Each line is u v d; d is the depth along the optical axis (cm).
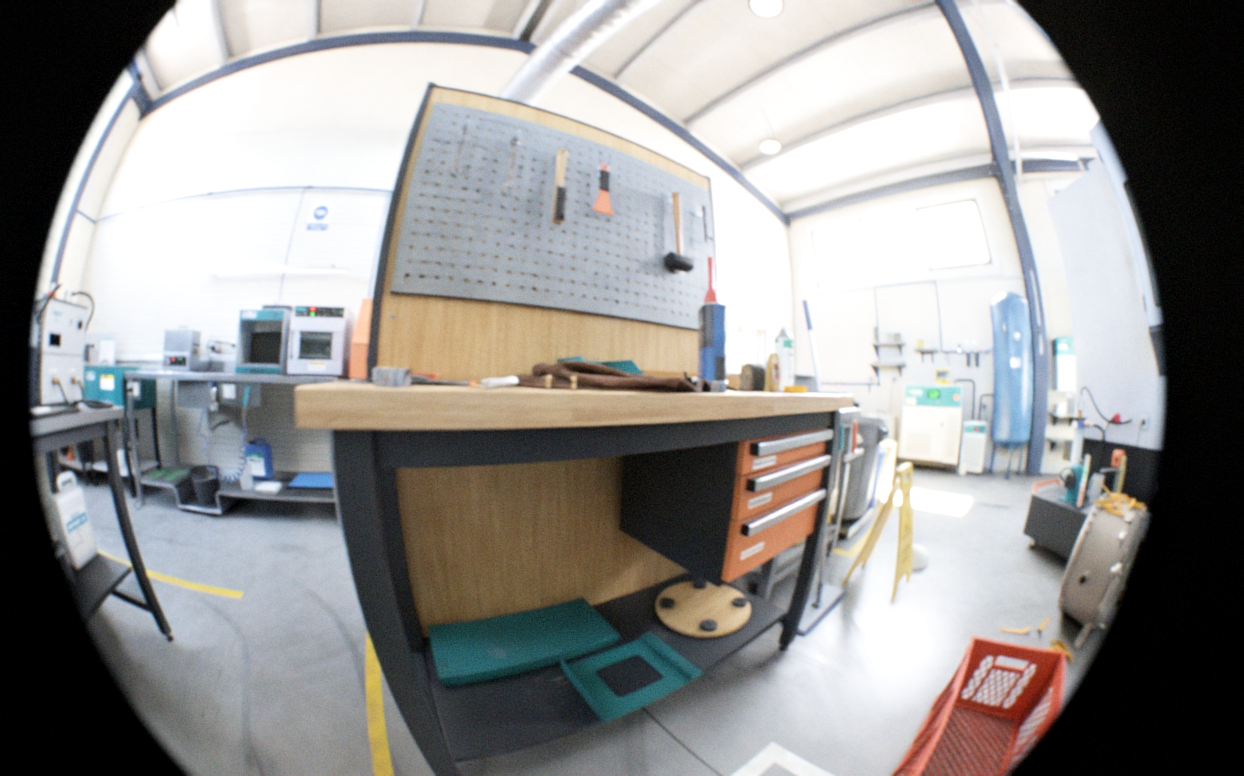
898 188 321.4
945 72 123.1
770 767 39.5
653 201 112.7
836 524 146.4
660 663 71.6
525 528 93.7
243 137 140.5
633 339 111.0
